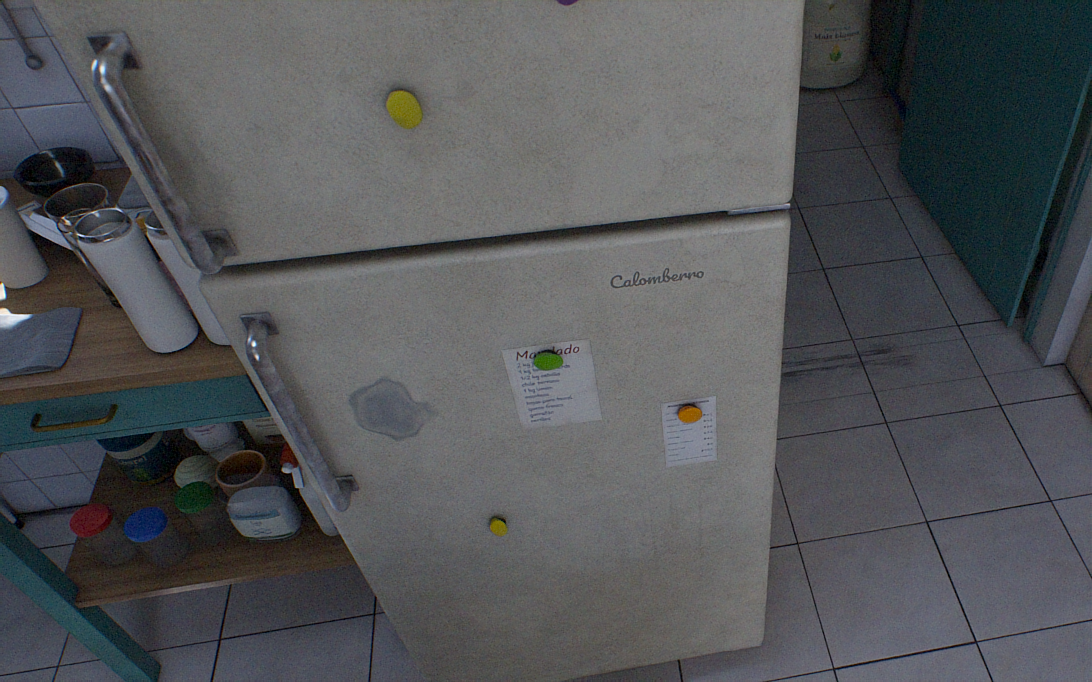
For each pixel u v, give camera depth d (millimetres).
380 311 997
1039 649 1909
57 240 1318
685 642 1714
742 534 1477
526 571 1430
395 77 810
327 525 1673
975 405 2377
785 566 2039
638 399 1187
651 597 1566
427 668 1592
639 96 871
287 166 851
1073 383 2434
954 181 2705
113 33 734
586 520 1362
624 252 1005
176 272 1149
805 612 1961
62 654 1874
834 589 2001
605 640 1646
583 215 958
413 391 1096
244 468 1755
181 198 808
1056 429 2324
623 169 927
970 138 2559
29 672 1846
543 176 914
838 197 2996
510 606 1496
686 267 1039
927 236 2861
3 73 1403
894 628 1938
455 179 897
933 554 2065
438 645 1542
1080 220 2188
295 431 1035
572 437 1216
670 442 1265
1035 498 2175
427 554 1344
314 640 1902
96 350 1240
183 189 847
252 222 887
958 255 2773
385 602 1415
